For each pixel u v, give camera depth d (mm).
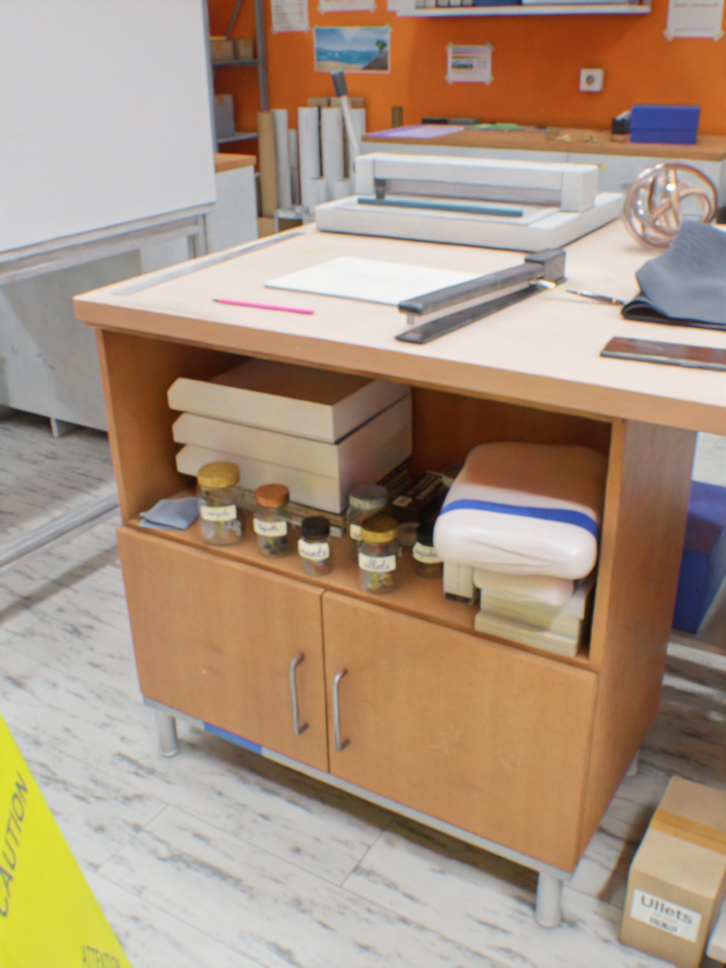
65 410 3360
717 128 3834
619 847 1688
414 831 1735
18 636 2320
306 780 1860
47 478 3137
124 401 1654
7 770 919
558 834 1442
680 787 1582
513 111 4246
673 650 2215
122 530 1717
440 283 1462
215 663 1718
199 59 2349
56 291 3152
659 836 1487
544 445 1443
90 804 1809
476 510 1258
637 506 1292
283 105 4845
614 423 1164
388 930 1542
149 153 2288
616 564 1259
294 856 1687
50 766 1905
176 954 1507
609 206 1869
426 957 1495
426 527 1521
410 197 1909
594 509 1264
